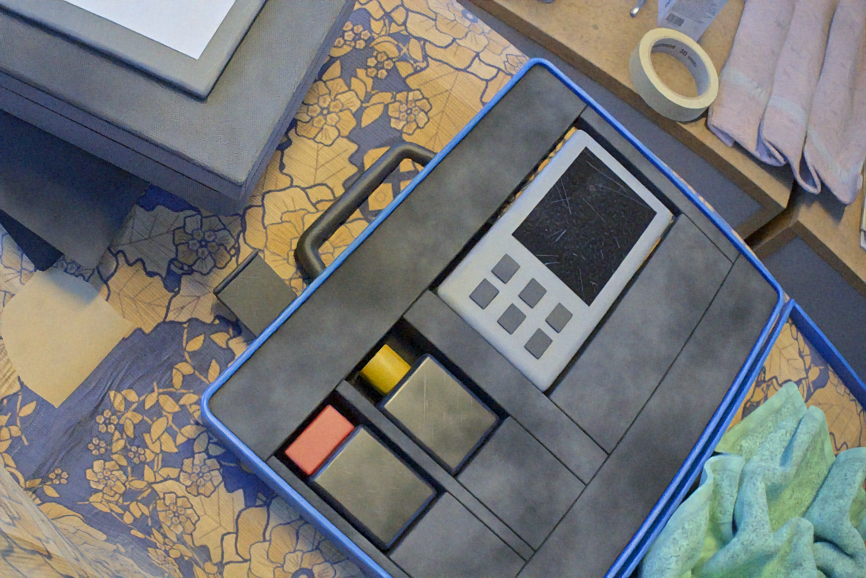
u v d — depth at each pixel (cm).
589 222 51.6
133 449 49.3
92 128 42.3
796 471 47.2
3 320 50.6
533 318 49.4
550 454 47.2
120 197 48.1
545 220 51.4
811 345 51.8
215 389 46.4
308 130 53.9
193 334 51.1
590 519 46.2
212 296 51.4
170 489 48.7
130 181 48.2
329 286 49.1
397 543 45.8
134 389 50.4
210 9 40.7
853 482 44.1
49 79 40.0
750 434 49.8
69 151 47.7
